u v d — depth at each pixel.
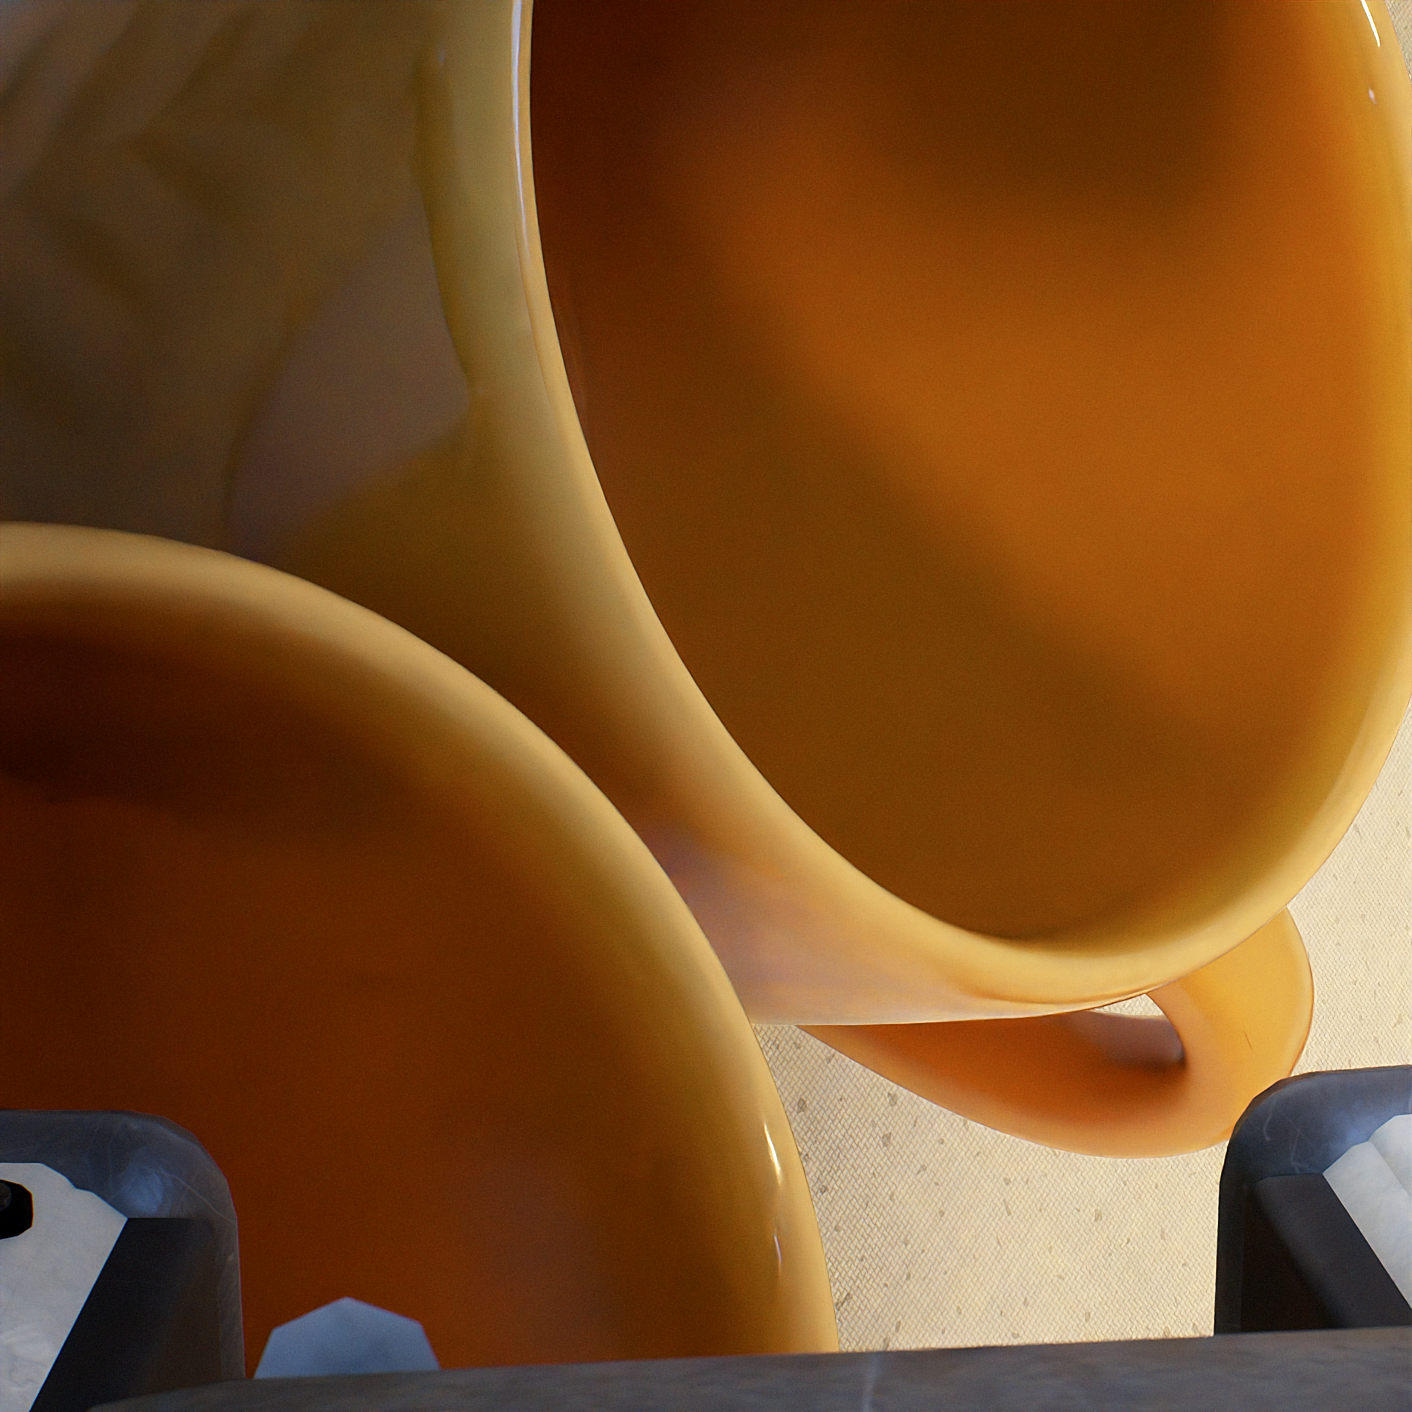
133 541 0.165
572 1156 0.199
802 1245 0.194
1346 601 0.256
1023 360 0.276
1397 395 0.259
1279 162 0.262
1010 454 0.276
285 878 0.195
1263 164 0.263
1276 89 0.260
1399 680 0.251
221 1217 0.129
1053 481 0.274
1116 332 0.272
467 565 0.196
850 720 0.273
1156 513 0.269
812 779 0.270
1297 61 0.258
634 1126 0.196
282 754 0.184
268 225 0.199
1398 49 0.257
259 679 0.175
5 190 0.217
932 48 0.270
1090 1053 0.272
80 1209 0.125
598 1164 0.198
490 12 0.191
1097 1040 0.273
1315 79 0.258
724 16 0.272
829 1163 0.319
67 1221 0.124
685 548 0.285
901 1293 0.325
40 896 0.202
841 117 0.276
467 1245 0.205
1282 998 0.259
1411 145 0.258
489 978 0.195
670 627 0.283
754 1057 0.192
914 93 0.273
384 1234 0.208
